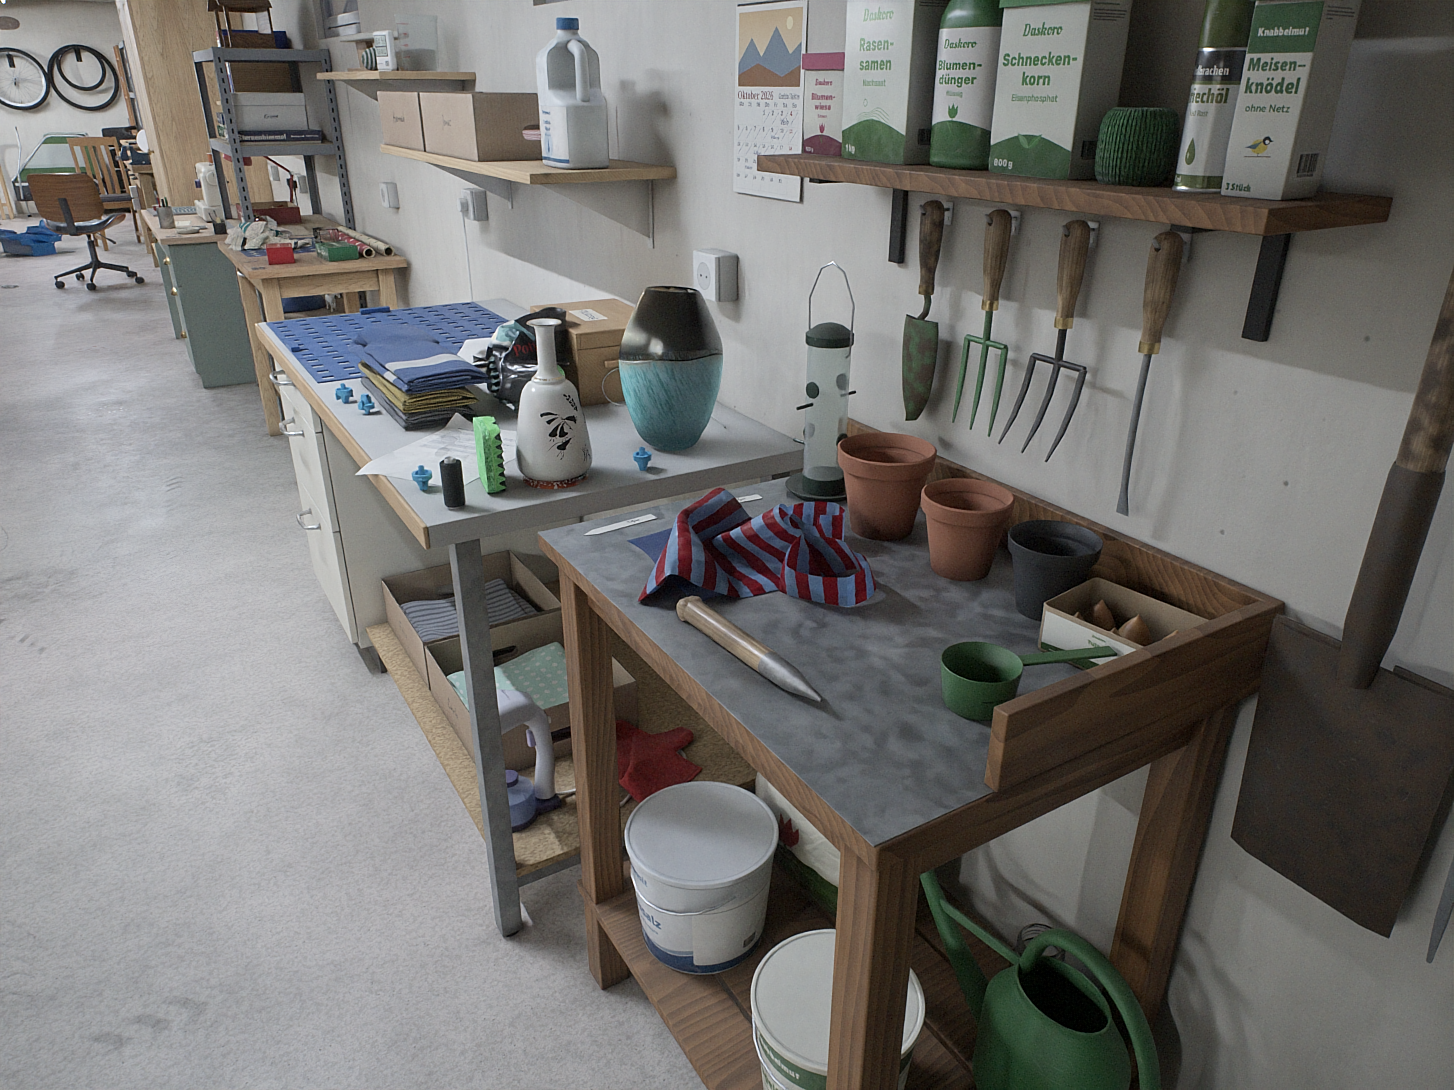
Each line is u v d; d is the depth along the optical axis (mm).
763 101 1702
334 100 4329
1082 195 977
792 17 1592
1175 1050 1371
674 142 1990
